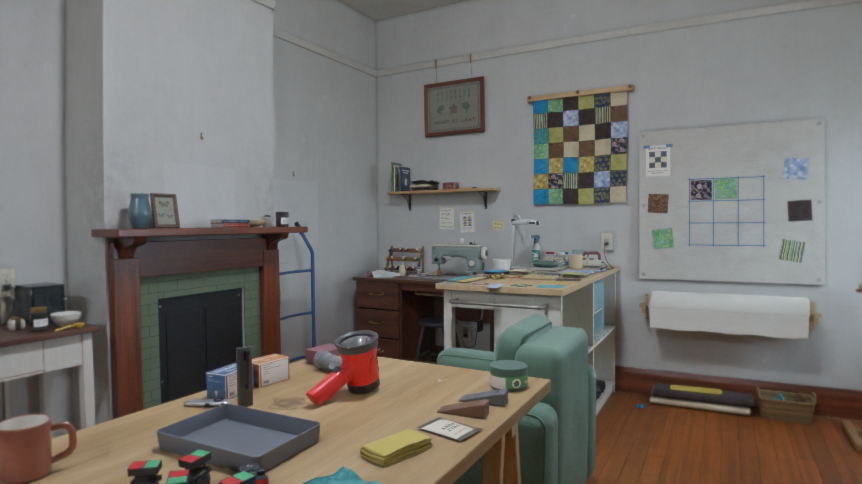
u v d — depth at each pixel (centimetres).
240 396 121.8
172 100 254.7
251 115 298.0
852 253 302.2
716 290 337.6
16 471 83.6
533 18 391.7
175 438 96.5
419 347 390.5
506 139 404.1
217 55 277.4
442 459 95.0
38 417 90.8
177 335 258.1
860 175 299.5
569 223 382.5
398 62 448.8
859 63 298.2
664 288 352.7
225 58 281.9
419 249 430.1
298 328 377.2
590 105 370.2
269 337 304.3
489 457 127.5
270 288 305.0
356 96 435.6
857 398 300.3
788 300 301.9
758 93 323.7
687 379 345.0
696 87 340.5
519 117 398.8
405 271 413.9
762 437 280.5
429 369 154.6
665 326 329.7
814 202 308.3
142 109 241.2
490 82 409.3
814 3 306.5
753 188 323.7
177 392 257.8
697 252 339.8
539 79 390.7
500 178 407.1
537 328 190.2
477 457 101.2
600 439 284.6
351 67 429.6
